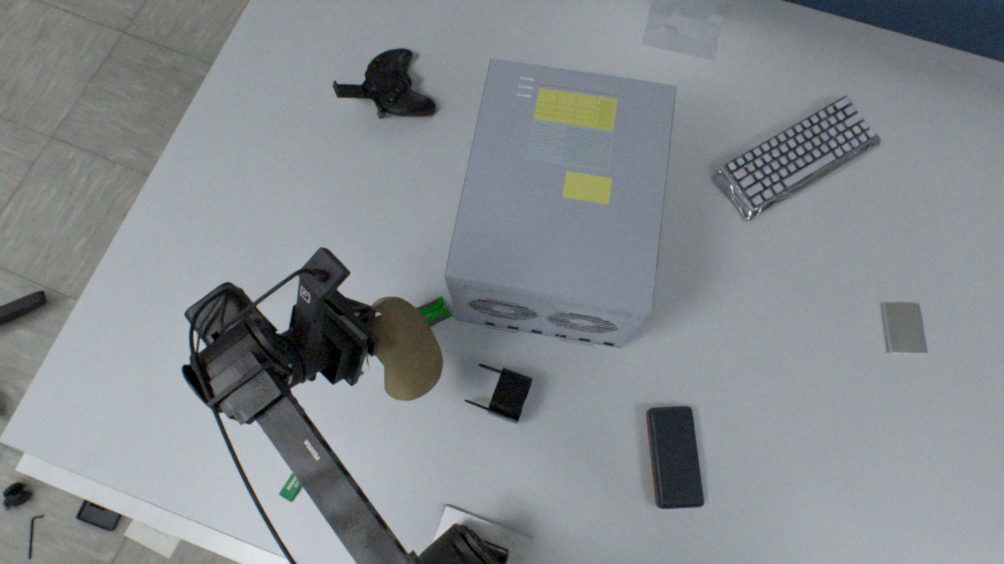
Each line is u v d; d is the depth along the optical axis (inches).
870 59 52.16
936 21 58.12
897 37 52.79
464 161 49.57
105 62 91.45
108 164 86.56
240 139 50.26
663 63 52.14
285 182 49.12
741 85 51.48
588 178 38.12
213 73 52.09
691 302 46.09
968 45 59.05
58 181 85.84
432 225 47.99
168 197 48.80
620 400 44.03
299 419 22.78
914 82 51.49
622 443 43.17
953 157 49.46
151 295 46.47
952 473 42.46
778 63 52.08
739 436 43.27
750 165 47.85
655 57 52.31
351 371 29.51
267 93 51.49
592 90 39.93
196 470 42.79
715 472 42.58
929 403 43.85
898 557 40.94
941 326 45.46
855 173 49.09
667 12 53.61
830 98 51.08
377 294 46.40
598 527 41.59
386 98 48.89
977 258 46.97
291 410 22.89
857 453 42.89
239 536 41.54
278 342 25.13
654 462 41.80
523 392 41.31
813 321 45.62
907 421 43.49
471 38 52.96
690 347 45.11
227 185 49.07
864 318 45.67
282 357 23.77
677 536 41.40
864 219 47.95
